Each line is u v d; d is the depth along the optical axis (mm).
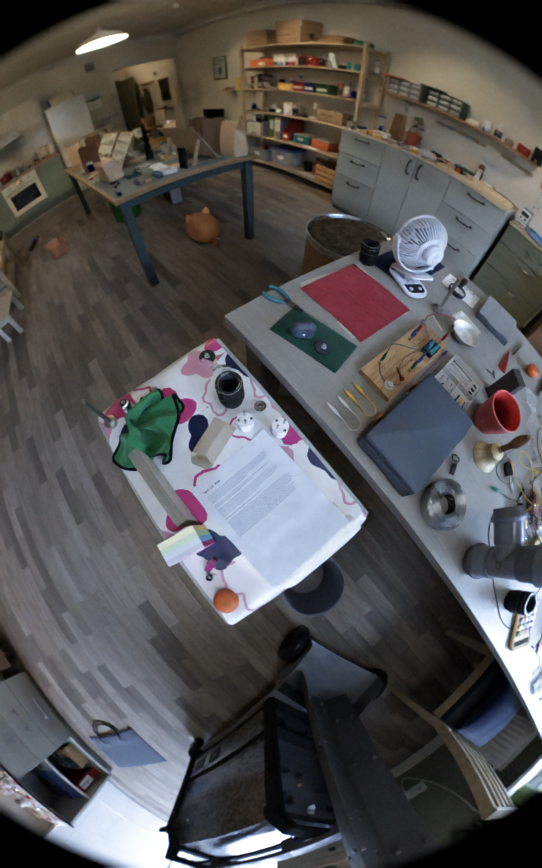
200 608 1100
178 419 625
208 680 973
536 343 1232
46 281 1884
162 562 1169
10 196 1859
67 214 2420
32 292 1852
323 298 691
